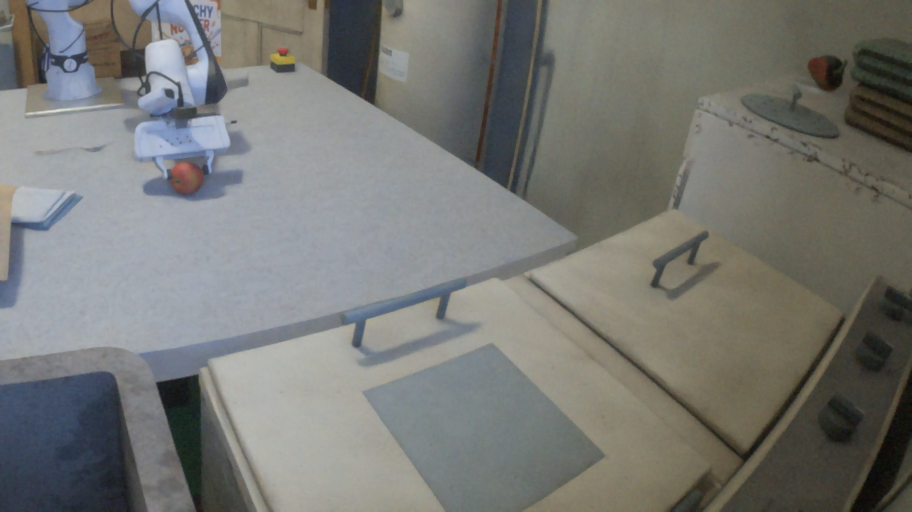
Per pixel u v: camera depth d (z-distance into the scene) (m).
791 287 0.407
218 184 1.154
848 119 0.472
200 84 1.245
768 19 0.826
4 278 0.791
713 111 0.600
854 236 0.358
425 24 1.603
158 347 0.708
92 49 4.420
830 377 0.223
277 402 0.418
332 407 0.407
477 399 0.391
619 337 0.428
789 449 0.192
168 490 0.376
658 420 0.318
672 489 0.254
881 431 0.153
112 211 1.062
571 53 1.491
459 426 0.368
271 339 0.743
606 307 0.472
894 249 0.293
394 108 1.773
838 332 0.316
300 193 1.101
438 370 0.430
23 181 1.193
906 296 0.224
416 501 0.313
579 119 1.486
